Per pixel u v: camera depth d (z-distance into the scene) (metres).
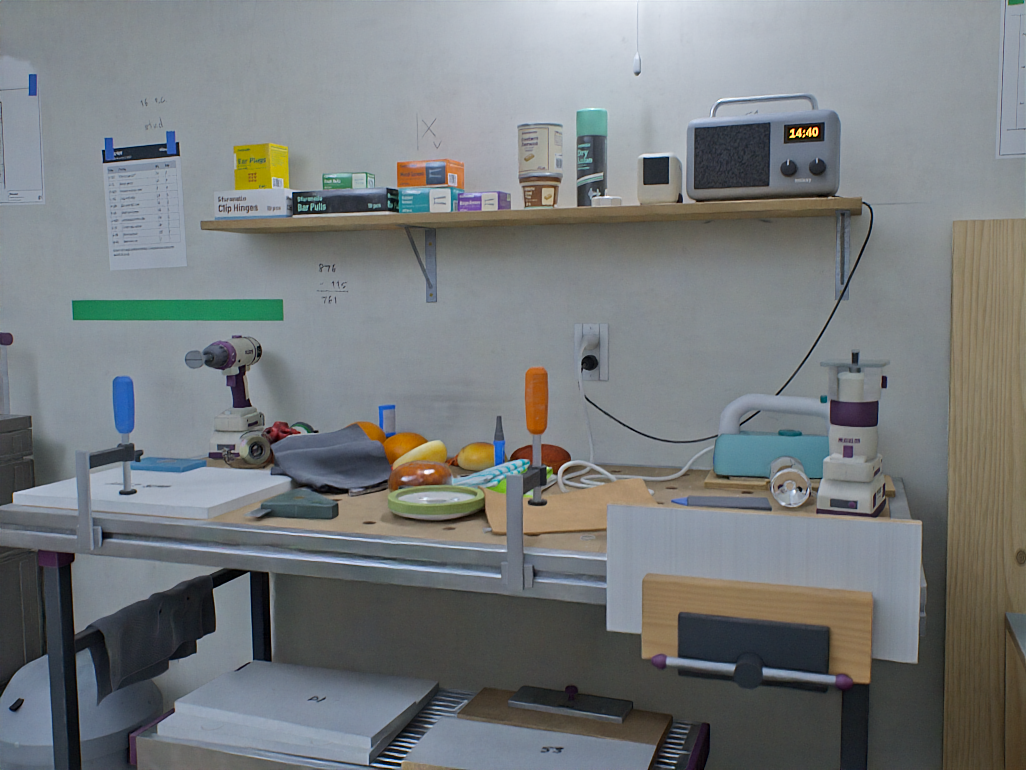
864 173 1.773
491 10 1.970
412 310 2.087
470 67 1.995
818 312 1.821
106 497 1.591
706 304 1.886
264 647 2.202
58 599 1.627
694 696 1.965
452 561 1.343
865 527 1.125
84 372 2.383
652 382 1.934
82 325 2.372
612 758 1.498
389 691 1.755
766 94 1.815
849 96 1.769
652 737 1.567
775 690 1.912
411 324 2.090
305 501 1.528
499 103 1.982
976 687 1.661
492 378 2.042
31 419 2.304
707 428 1.907
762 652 1.134
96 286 2.348
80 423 2.402
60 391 2.413
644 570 1.214
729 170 1.733
